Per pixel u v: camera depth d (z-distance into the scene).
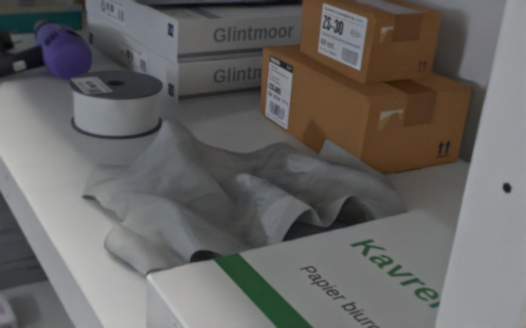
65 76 1.123
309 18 0.963
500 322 0.198
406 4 0.939
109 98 0.906
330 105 0.895
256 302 0.520
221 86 1.121
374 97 0.839
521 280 0.189
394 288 0.554
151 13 1.111
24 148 0.878
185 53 1.068
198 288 0.531
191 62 1.075
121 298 0.598
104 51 1.312
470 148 0.981
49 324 1.561
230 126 1.014
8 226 1.605
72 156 0.867
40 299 1.644
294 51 1.014
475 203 0.199
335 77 0.902
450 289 0.213
